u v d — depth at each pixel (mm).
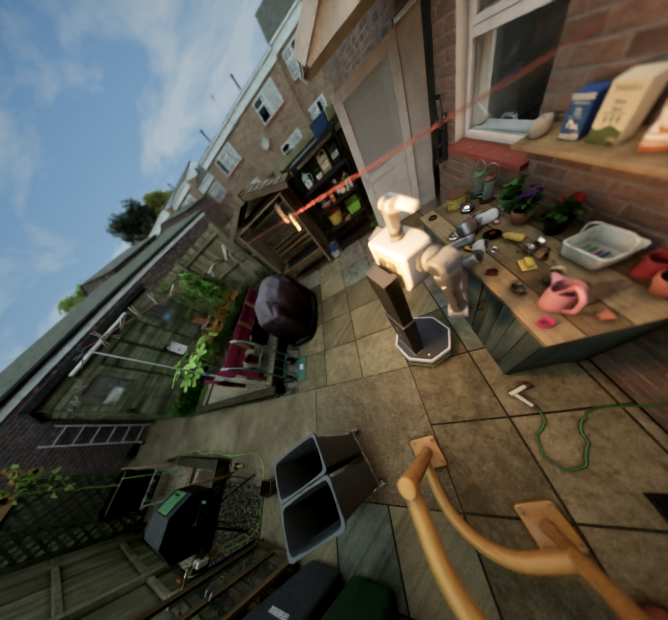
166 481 3435
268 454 2380
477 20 954
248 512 2126
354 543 1402
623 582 754
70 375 3184
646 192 621
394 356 1993
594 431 998
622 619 476
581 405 1071
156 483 3451
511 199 1071
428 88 2302
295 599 1109
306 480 1380
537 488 1023
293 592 1163
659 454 847
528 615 847
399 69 1710
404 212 2979
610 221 755
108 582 2042
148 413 3982
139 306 4609
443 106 1415
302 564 1537
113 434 4482
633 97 503
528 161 978
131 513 3274
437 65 1273
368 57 1639
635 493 837
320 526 1179
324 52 1590
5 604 1767
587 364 1133
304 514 1171
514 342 1004
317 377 2528
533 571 725
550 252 877
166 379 4520
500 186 1246
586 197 737
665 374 783
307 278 4210
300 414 2388
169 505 1723
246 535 1928
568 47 642
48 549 2316
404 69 1741
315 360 2718
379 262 885
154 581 1976
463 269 949
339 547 1445
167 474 3548
